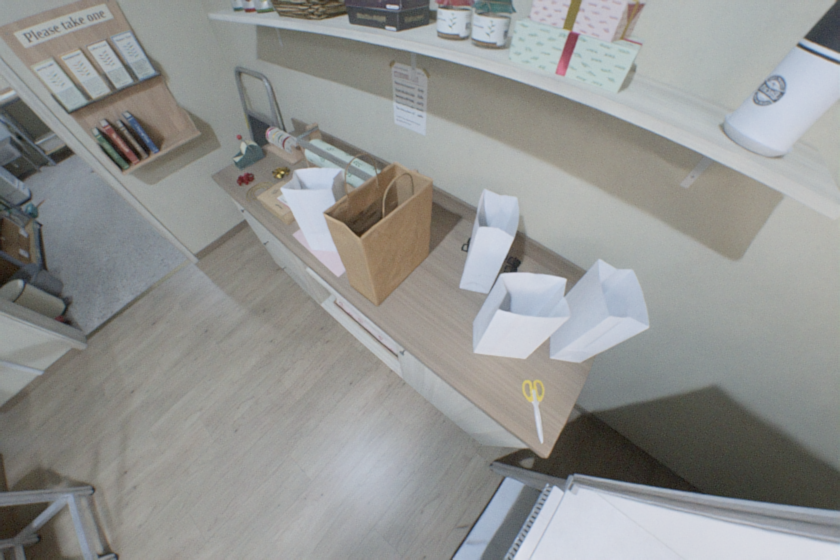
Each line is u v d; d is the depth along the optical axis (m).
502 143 0.729
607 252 0.729
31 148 2.876
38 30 0.784
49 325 1.384
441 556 1.090
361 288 0.808
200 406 1.428
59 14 0.808
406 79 0.778
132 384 1.470
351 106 1.025
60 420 1.312
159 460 1.253
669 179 0.508
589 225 0.716
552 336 0.755
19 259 1.737
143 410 1.390
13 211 2.369
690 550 0.435
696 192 0.486
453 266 0.907
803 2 0.245
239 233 2.184
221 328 1.708
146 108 1.253
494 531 0.983
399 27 0.508
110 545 1.014
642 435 1.186
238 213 2.108
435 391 1.062
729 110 0.363
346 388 1.525
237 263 2.009
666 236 0.586
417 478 1.278
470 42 0.475
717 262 0.536
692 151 0.449
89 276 1.926
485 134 0.745
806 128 0.239
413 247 0.792
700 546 0.393
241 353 1.618
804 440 0.608
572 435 1.380
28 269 1.697
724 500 0.268
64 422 1.309
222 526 1.115
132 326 1.690
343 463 1.309
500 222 0.781
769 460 0.739
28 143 2.805
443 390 0.945
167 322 1.718
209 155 1.680
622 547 0.516
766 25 0.284
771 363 0.568
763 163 0.271
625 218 0.631
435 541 1.124
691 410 0.866
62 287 1.850
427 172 1.013
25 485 1.100
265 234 1.324
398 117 0.910
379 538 1.128
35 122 2.784
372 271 0.674
